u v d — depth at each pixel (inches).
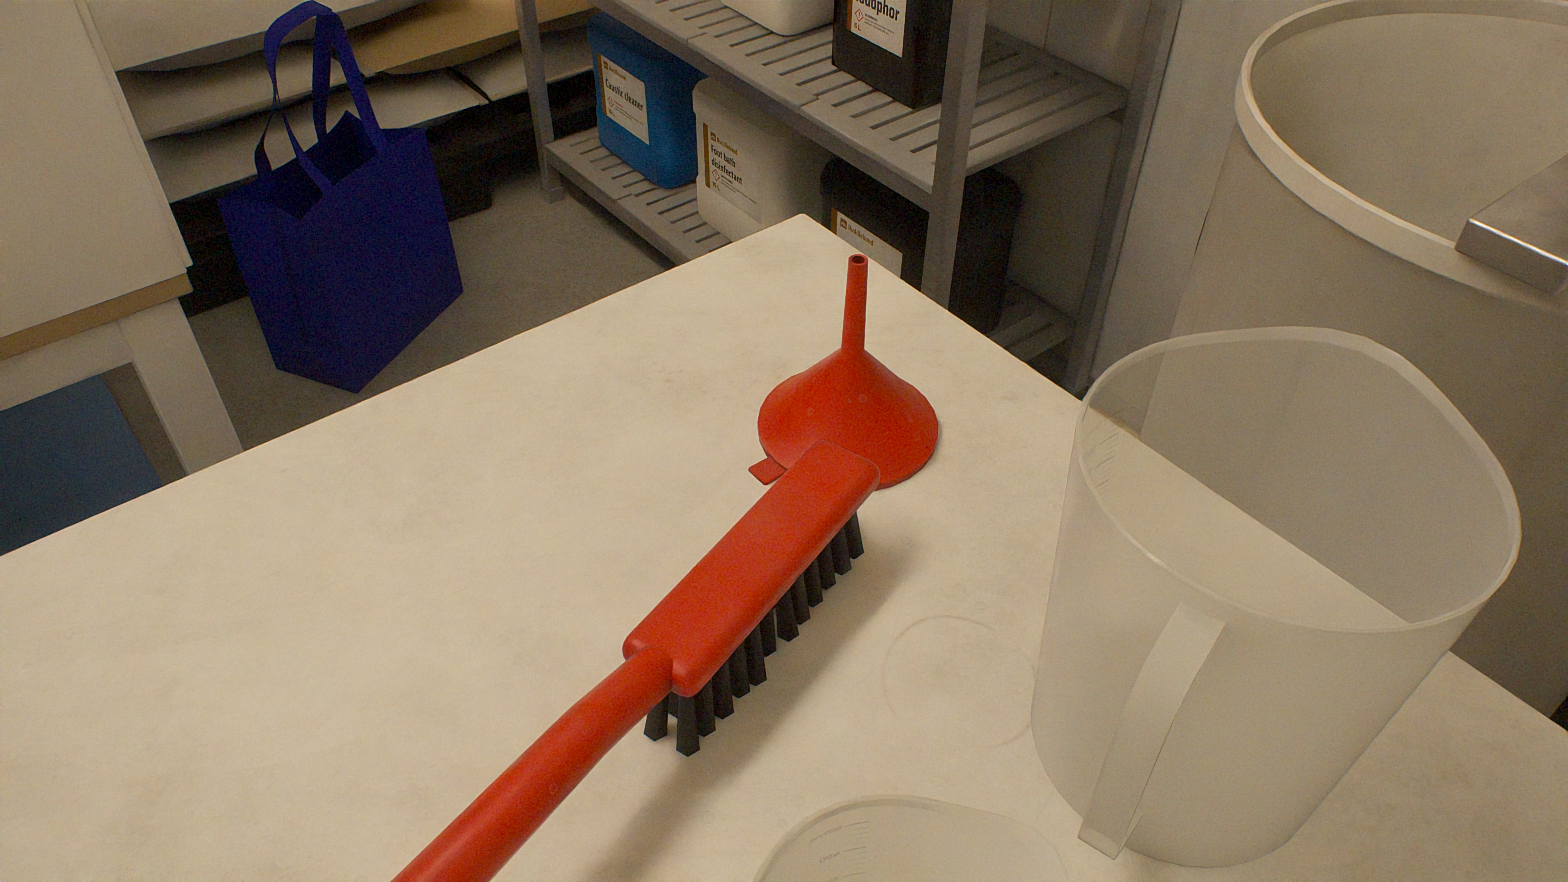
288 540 24.14
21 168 26.34
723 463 25.94
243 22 79.14
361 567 23.63
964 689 21.64
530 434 26.56
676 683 18.94
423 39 88.03
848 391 25.09
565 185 100.18
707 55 69.72
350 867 18.99
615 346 28.92
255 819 19.59
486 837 16.20
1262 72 40.98
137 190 28.20
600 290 89.13
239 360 82.57
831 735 20.89
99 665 21.82
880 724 21.07
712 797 19.97
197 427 33.47
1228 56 60.98
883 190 69.40
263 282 76.35
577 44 98.14
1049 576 23.65
